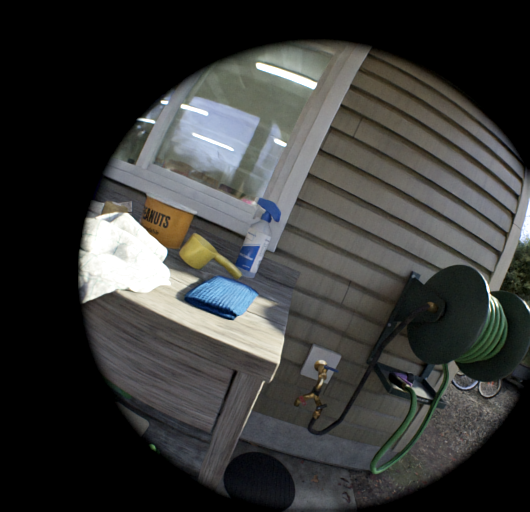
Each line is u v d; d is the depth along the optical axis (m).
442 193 0.885
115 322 0.272
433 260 0.905
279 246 0.850
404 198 0.877
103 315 0.269
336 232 0.861
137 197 0.782
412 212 0.871
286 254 0.876
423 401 0.760
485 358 0.649
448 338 0.609
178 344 0.272
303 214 0.842
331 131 0.817
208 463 0.322
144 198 0.788
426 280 0.918
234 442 0.317
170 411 0.298
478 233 0.903
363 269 0.892
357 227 0.882
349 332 0.923
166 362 0.286
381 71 0.772
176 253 0.567
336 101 0.777
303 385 0.947
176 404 0.297
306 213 0.843
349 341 0.935
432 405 0.748
